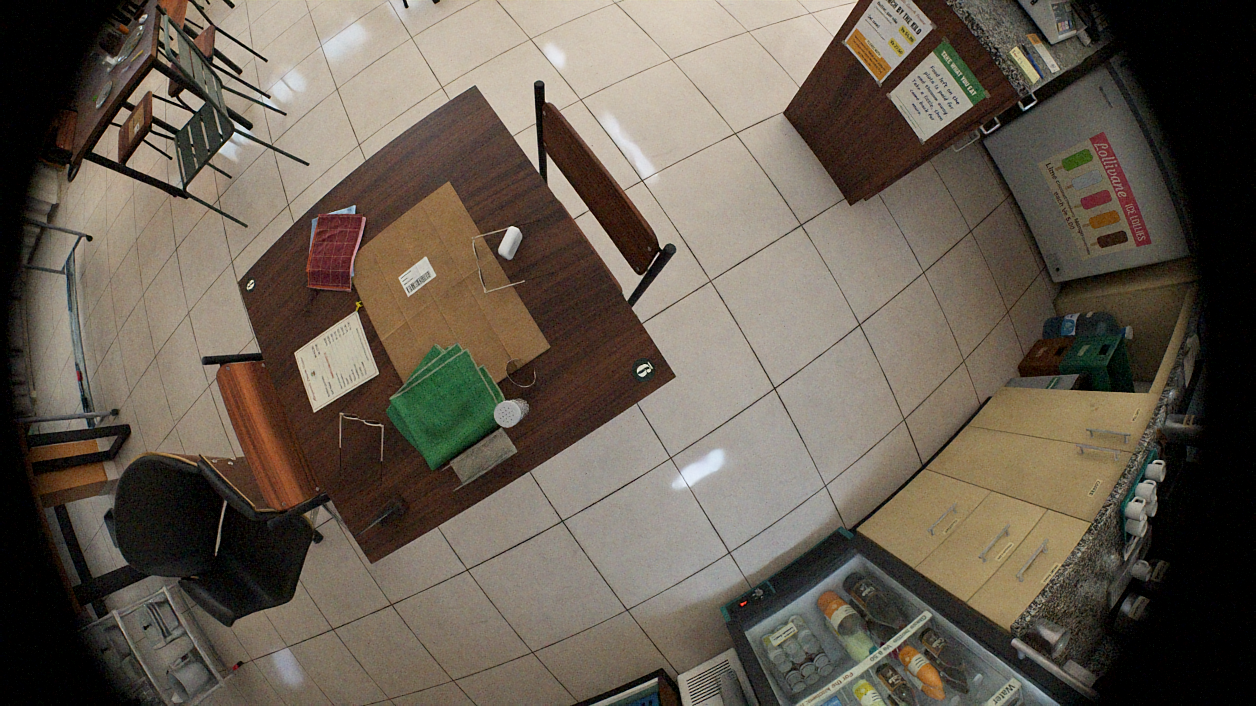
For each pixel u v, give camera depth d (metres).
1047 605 0.477
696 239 1.424
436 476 0.657
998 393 1.262
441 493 0.656
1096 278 1.170
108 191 1.510
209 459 0.757
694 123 1.443
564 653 1.368
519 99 1.457
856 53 0.915
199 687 1.066
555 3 1.479
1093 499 0.562
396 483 0.658
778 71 1.450
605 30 1.467
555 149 0.713
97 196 1.514
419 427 0.649
